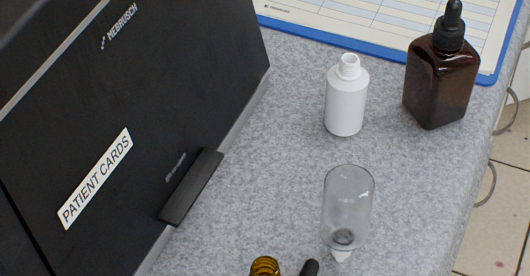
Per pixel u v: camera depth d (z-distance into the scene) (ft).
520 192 6.126
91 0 1.739
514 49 2.595
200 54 2.097
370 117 2.393
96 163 1.810
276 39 2.589
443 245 2.130
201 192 2.214
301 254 2.099
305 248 2.110
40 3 1.626
